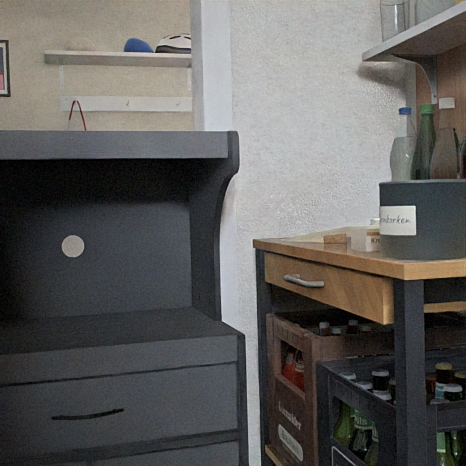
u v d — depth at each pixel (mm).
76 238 3619
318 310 1551
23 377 1177
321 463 1208
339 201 1686
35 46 3539
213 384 1280
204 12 1577
